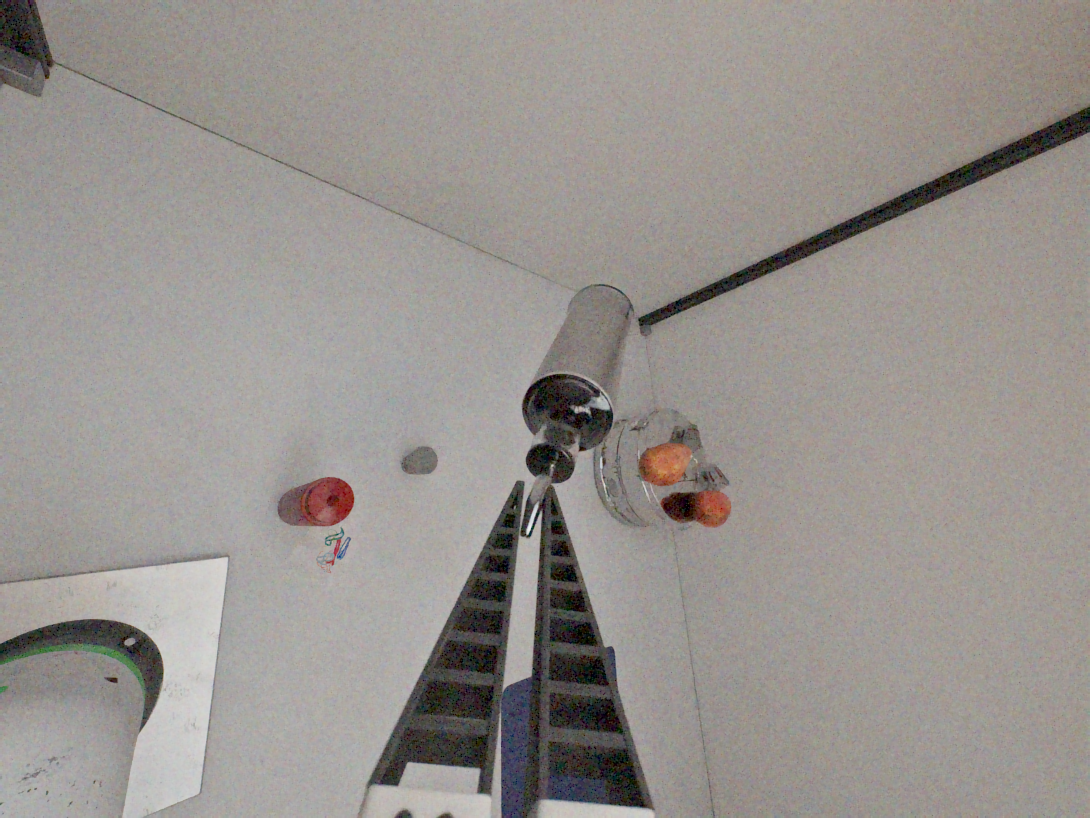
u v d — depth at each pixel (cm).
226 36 47.6
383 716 56.7
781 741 90.8
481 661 13.3
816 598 88.7
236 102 55.1
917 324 80.9
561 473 22.2
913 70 57.7
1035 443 68.0
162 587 44.1
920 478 78.1
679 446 85.3
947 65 57.4
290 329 59.9
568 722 12.9
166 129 55.2
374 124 59.5
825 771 84.4
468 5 46.3
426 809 9.1
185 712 43.1
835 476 88.4
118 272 48.6
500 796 65.3
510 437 83.6
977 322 74.6
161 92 53.2
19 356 42.0
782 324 100.0
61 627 37.9
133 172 51.7
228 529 50.0
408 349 72.3
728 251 97.8
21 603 37.8
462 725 10.7
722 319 112.0
